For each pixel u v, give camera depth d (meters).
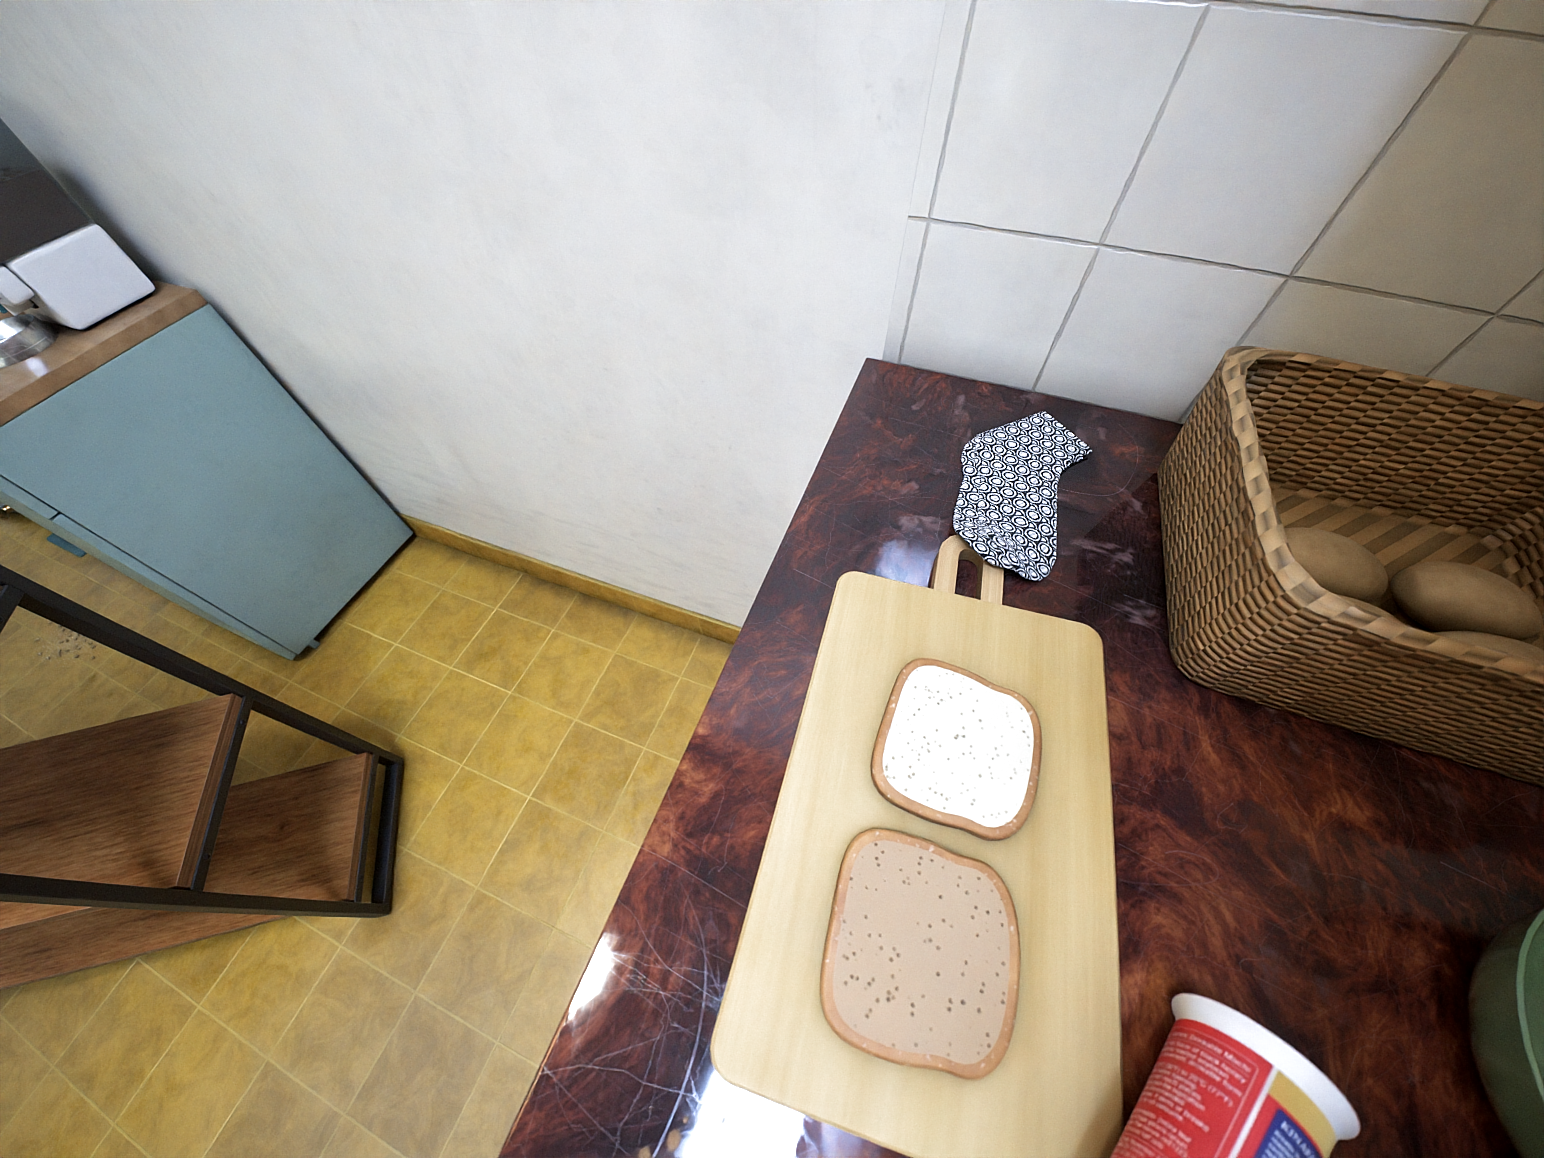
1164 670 0.372
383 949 1.010
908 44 0.384
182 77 0.626
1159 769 0.333
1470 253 0.351
